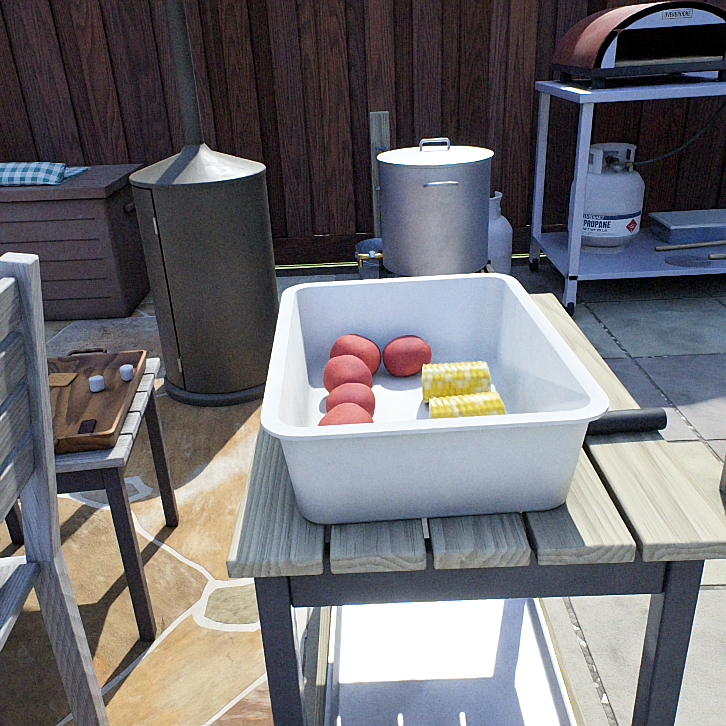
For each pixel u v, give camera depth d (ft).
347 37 11.262
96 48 11.244
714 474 6.337
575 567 2.068
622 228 10.015
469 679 3.468
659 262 9.864
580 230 9.285
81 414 4.648
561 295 10.683
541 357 2.381
